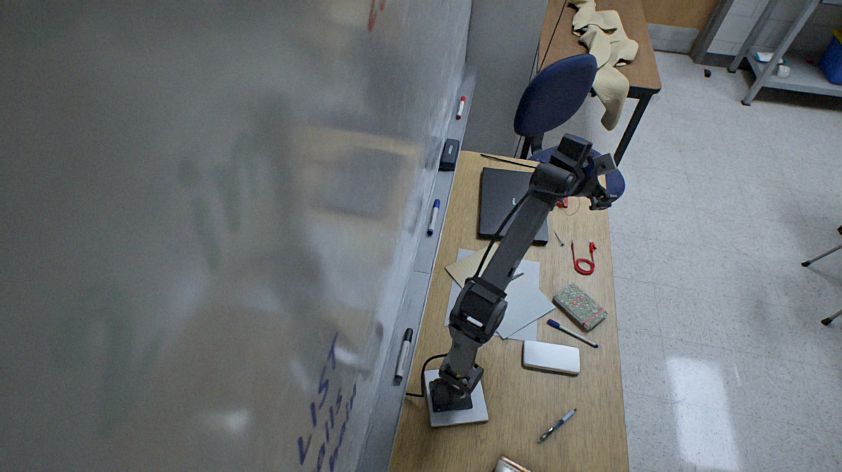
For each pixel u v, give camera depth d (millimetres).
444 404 1157
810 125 3262
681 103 3384
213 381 283
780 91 3532
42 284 155
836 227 2637
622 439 1136
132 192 188
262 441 383
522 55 1982
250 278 308
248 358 327
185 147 217
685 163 2953
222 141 247
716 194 2779
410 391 1195
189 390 258
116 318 191
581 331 1323
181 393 250
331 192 450
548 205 863
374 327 843
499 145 2363
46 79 144
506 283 853
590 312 1338
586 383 1224
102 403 192
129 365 205
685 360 2080
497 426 1146
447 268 1442
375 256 732
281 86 304
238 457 340
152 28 184
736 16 3446
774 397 1984
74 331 171
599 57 2239
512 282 1414
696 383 2012
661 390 1987
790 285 2366
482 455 1101
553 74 1919
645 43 2419
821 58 3366
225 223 265
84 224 168
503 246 863
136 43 177
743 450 1840
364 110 516
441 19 1007
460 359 951
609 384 1225
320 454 597
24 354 153
